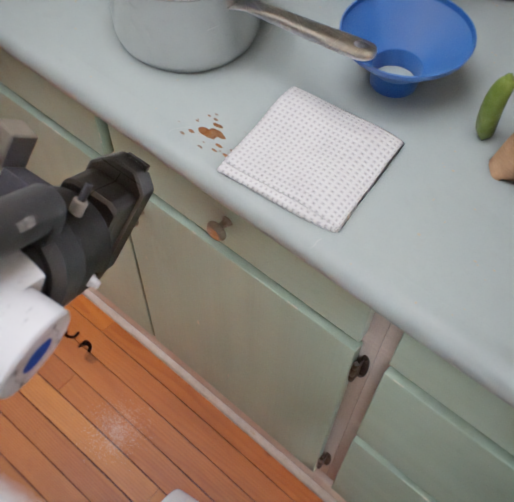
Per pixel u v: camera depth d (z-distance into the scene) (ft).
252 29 2.451
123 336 4.858
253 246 2.570
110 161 1.808
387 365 2.610
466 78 2.447
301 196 2.099
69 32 2.550
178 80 2.421
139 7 2.234
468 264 1.997
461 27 2.312
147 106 2.344
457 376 2.187
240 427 4.482
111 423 4.501
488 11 2.658
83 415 4.547
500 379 1.811
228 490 4.274
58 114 3.025
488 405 2.178
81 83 2.402
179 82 2.415
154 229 3.174
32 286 1.362
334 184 2.131
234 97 2.378
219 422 4.514
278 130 2.254
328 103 2.340
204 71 2.450
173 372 4.708
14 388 1.354
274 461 4.378
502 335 1.868
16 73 3.036
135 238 3.445
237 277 2.878
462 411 2.319
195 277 3.229
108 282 4.383
